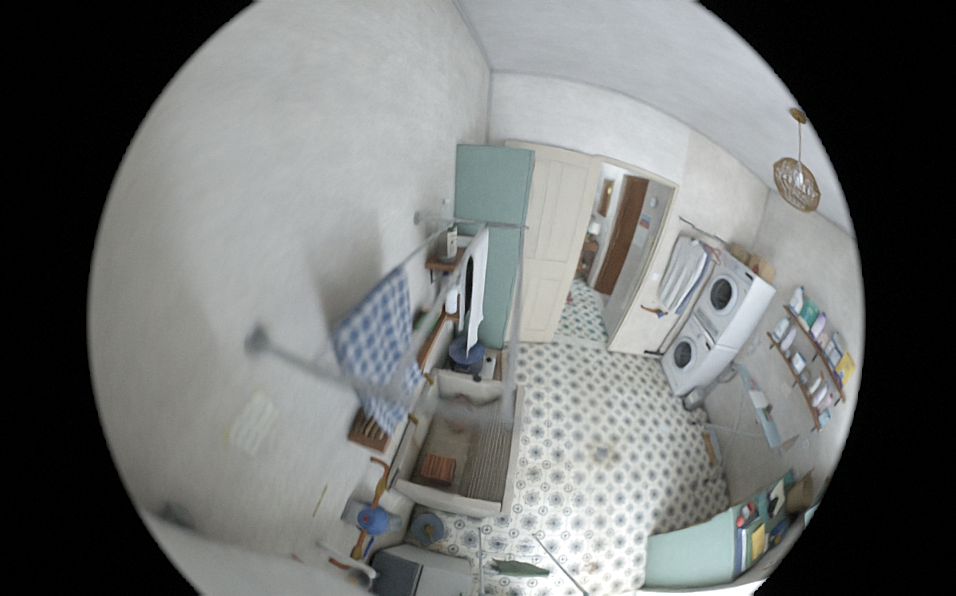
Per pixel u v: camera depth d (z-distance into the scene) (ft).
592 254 12.950
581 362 8.224
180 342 0.377
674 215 4.932
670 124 3.261
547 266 6.831
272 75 0.325
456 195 3.694
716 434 4.952
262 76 0.281
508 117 4.561
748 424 3.497
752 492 1.968
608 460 5.179
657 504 3.789
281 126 0.578
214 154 0.319
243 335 0.734
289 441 1.036
